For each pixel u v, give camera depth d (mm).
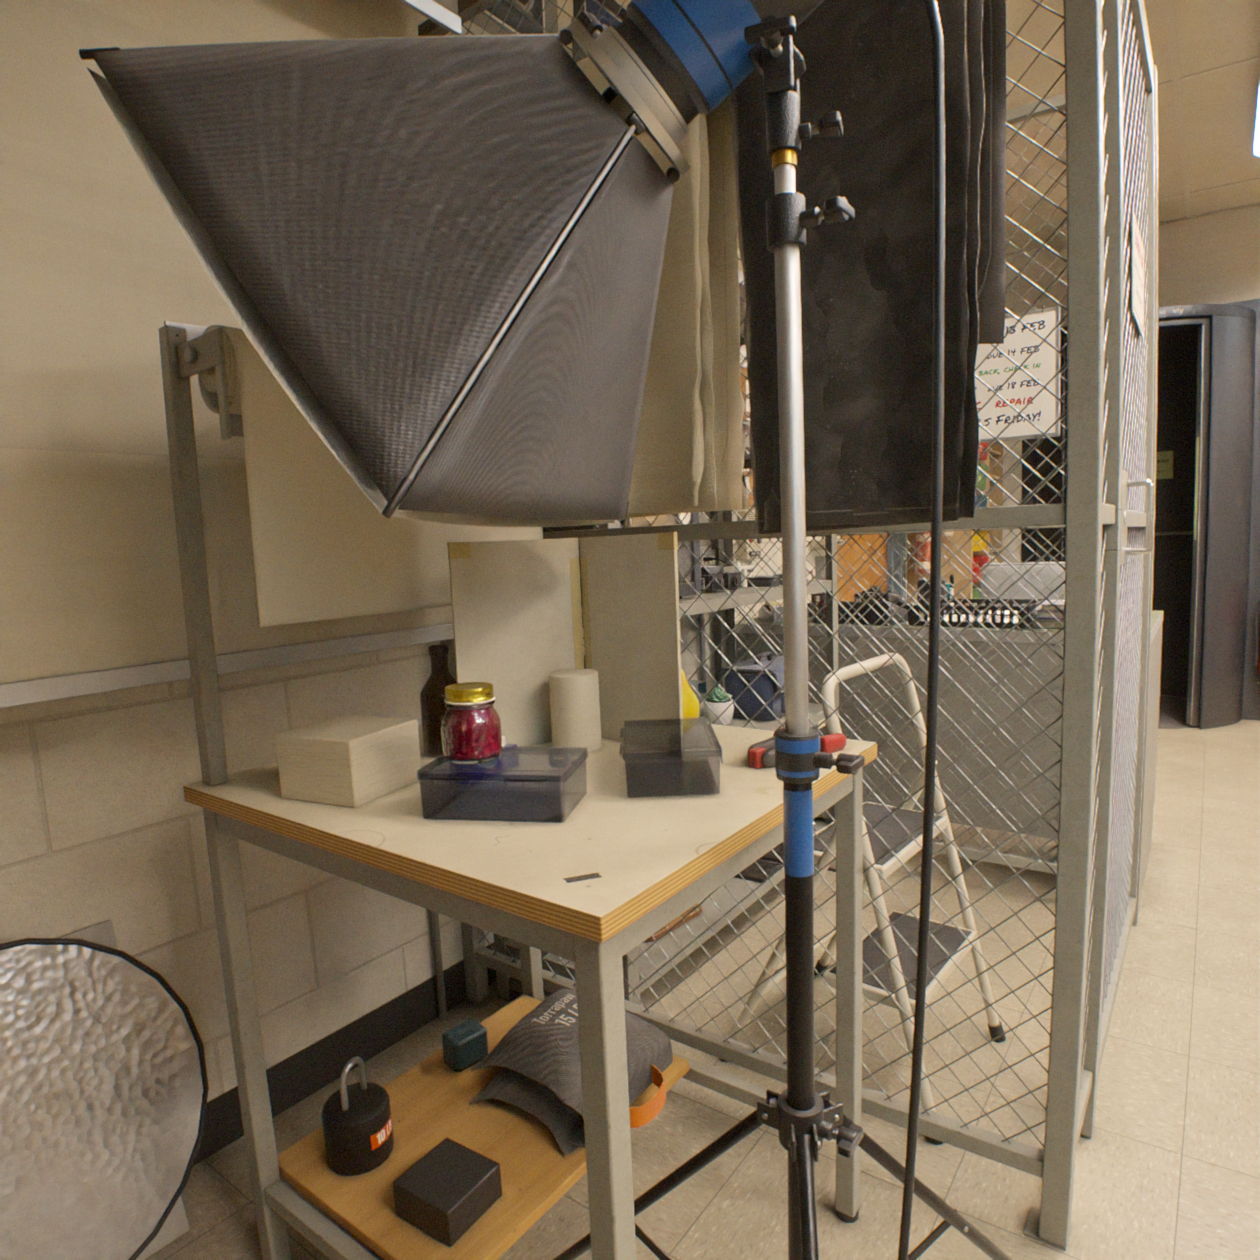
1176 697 4715
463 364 629
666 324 1184
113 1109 1154
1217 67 2638
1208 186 3611
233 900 1050
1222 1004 1666
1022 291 4495
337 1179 1085
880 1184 1250
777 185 705
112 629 1077
